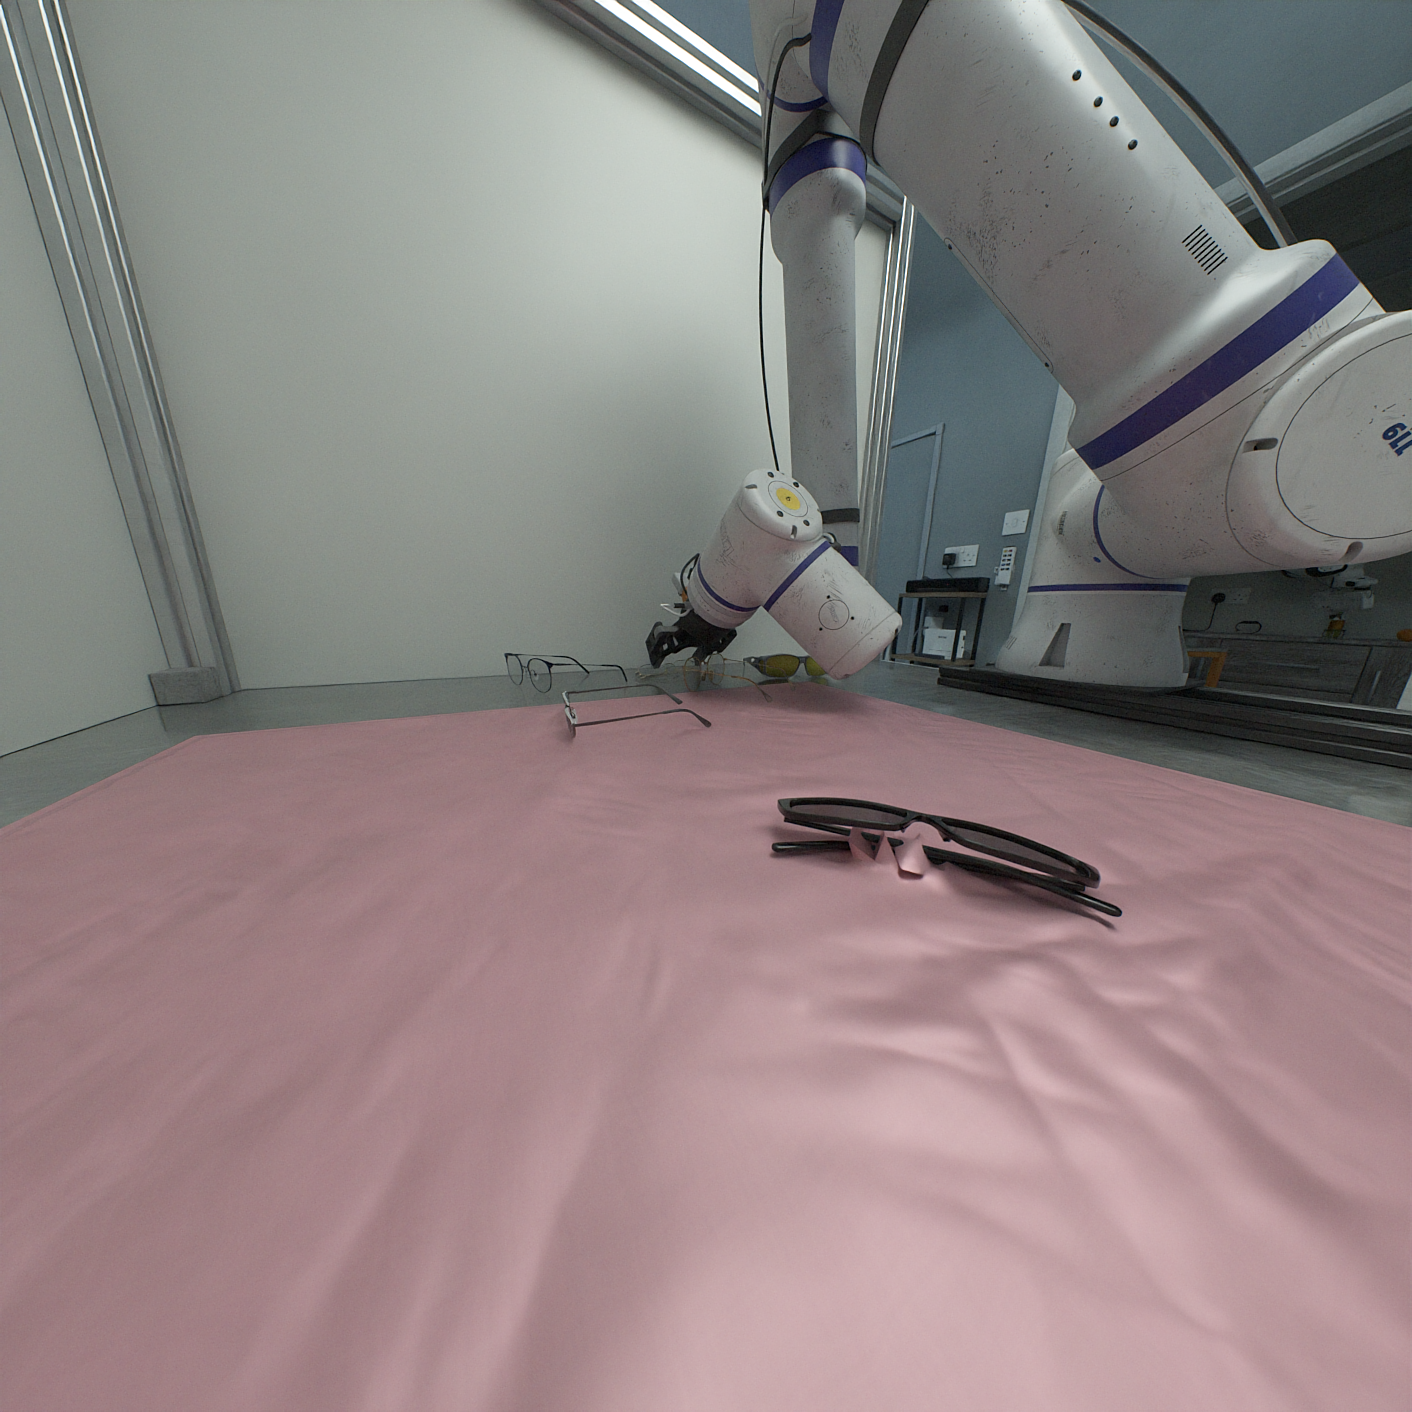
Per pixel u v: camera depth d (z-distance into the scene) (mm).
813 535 431
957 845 213
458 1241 79
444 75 503
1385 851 218
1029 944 147
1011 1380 66
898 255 817
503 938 149
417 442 566
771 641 925
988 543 1742
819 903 171
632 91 593
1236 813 256
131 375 420
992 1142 95
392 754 324
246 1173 87
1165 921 164
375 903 165
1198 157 1177
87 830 212
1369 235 1664
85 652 379
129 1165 88
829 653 452
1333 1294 75
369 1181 86
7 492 329
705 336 714
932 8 306
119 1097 100
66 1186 85
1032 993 129
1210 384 307
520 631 679
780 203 476
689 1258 77
